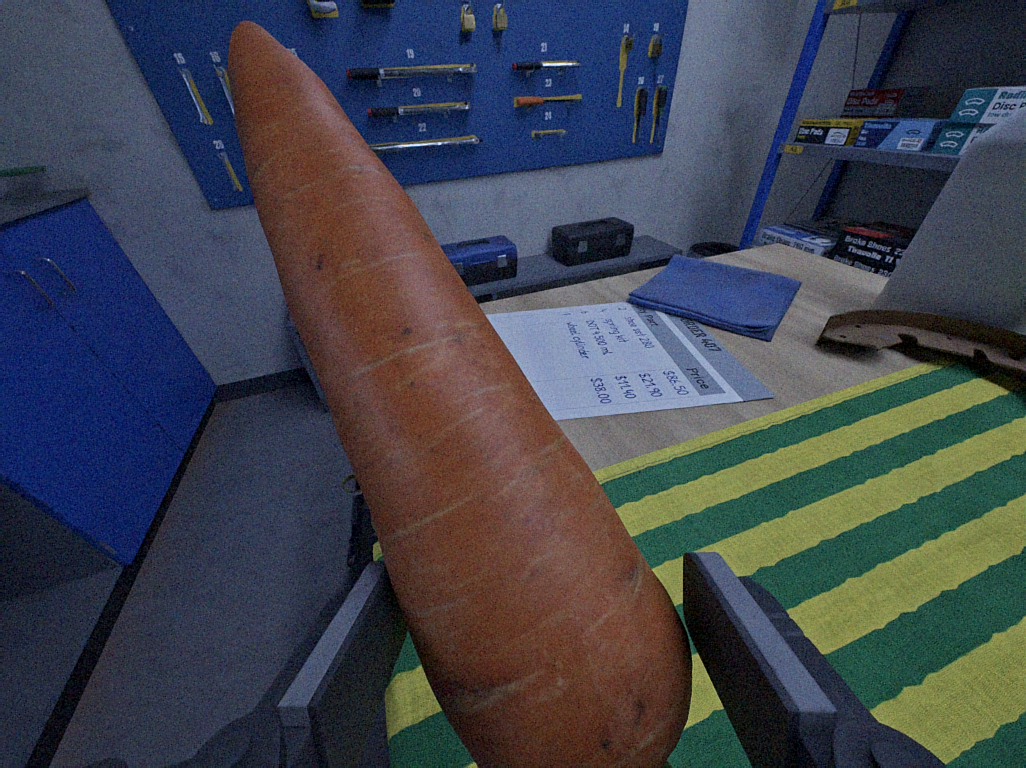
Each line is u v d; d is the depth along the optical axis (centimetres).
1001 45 116.9
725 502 25.3
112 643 101.4
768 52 172.9
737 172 203.8
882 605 19.9
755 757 6.2
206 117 124.6
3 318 91.3
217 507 134.6
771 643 6.2
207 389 169.6
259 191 10.1
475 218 173.0
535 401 9.3
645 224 203.8
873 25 143.5
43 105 113.2
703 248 204.2
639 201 194.8
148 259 142.6
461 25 132.0
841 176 164.0
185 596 110.2
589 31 145.0
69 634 93.9
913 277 39.7
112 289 128.4
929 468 26.5
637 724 6.6
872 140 120.7
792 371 36.3
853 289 48.9
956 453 27.4
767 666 5.9
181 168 131.1
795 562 22.0
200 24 112.9
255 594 109.4
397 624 9.1
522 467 7.7
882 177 151.7
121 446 116.0
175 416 143.9
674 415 32.5
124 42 111.3
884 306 42.8
